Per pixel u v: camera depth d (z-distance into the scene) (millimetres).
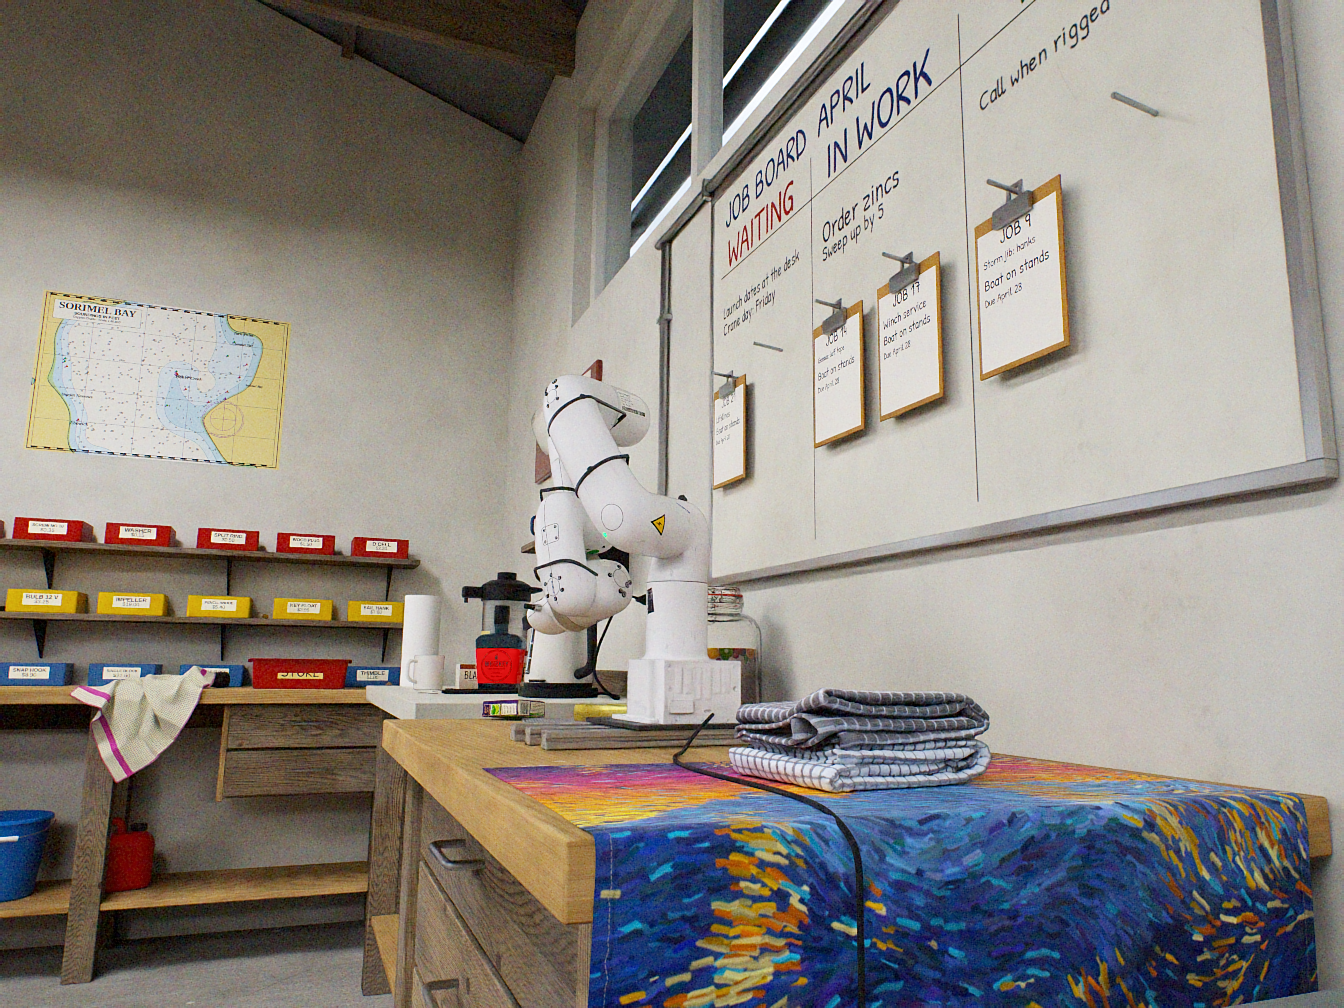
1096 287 987
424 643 2912
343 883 3152
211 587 3501
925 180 1286
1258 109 828
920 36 1323
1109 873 645
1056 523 1011
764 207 1756
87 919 2825
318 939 3268
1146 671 915
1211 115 872
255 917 3393
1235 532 838
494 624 2842
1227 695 834
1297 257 782
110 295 3521
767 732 803
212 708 3359
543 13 3337
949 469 1191
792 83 1727
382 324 3883
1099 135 999
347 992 2750
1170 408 890
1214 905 675
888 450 1320
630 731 1090
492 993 890
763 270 1740
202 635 3466
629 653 2333
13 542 3118
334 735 3166
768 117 1762
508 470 3924
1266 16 824
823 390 1462
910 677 1264
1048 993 612
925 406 1248
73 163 3542
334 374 3782
